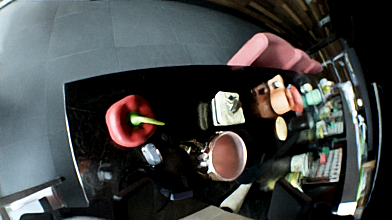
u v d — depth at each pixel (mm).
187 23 1469
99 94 273
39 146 747
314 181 340
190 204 282
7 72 703
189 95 341
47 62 872
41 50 863
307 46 3465
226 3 1670
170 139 301
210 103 357
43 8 913
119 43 1122
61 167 778
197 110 339
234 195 295
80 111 253
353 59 1981
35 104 788
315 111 739
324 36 2555
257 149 366
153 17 1325
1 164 571
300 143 514
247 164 319
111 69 1048
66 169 788
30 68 806
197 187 296
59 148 802
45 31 898
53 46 910
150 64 1169
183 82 344
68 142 834
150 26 1277
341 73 3002
